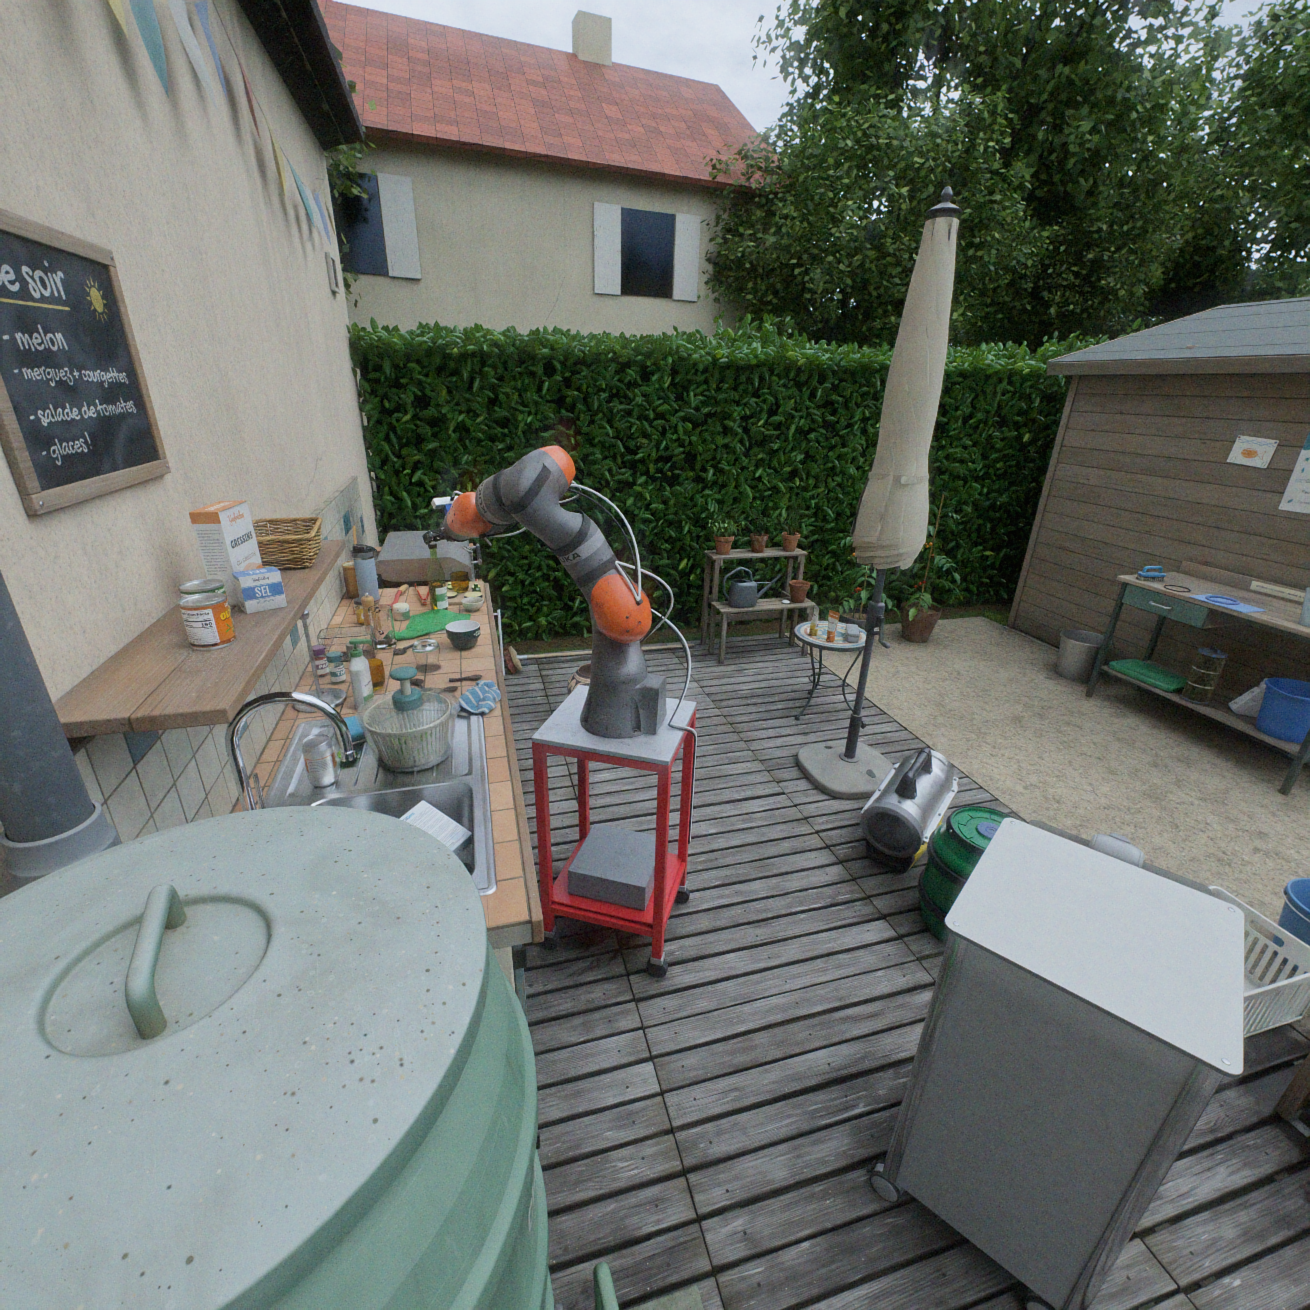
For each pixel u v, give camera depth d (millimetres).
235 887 568
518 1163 551
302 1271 367
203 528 1223
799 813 2915
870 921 2352
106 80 1206
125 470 1122
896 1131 1433
